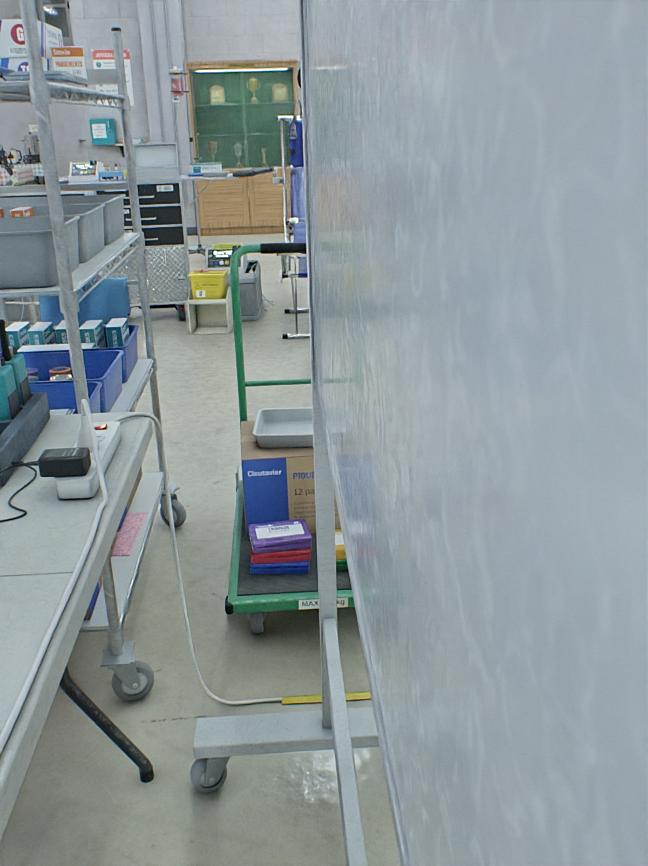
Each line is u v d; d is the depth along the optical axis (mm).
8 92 1693
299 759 1705
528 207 188
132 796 1623
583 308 157
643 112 128
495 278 219
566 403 169
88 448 1210
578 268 158
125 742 1625
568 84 159
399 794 488
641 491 135
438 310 299
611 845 155
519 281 197
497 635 235
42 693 800
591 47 147
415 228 339
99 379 1936
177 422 3660
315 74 990
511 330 206
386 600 507
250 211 9663
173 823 1558
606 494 150
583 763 169
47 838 1533
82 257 1850
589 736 164
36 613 915
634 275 134
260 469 2185
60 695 1919
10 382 1374
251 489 2204
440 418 305
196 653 2057
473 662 268
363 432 603
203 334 5182
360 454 636
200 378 4285
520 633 211
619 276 140
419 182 325
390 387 441
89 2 9158
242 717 1635
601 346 149
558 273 170
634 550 139
